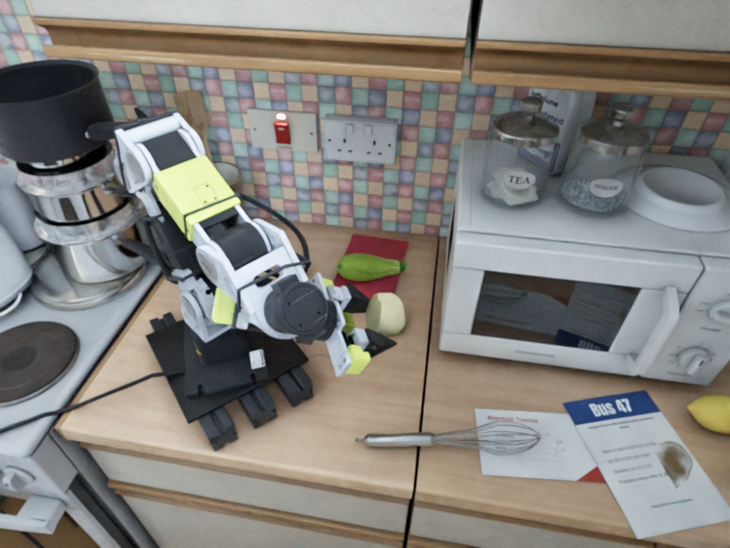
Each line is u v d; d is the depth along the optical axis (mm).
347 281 1007
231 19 589
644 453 730
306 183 1096
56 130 790
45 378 827
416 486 705
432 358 864
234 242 547
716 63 531
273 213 687
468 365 852
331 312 608
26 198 1020
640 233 706
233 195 579
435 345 886
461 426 765
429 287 999
